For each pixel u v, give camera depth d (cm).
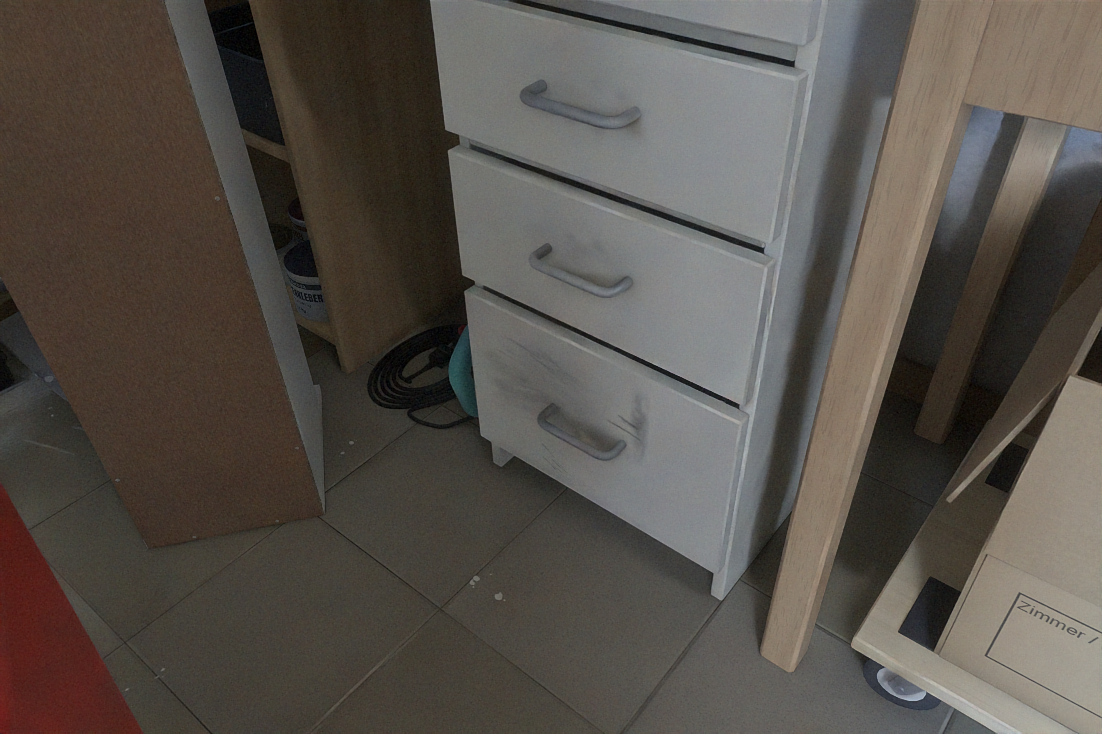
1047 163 88.8
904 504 107.9
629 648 93.2
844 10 57.6
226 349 89.5
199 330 87.4
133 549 105.8
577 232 78.0
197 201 78.8
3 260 78.2
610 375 85.8
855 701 87.9
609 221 74.7
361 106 112.3
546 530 106.1
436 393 125.9
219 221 80.5
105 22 68.0
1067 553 60.2
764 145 60.8
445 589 99.8
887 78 70.0
